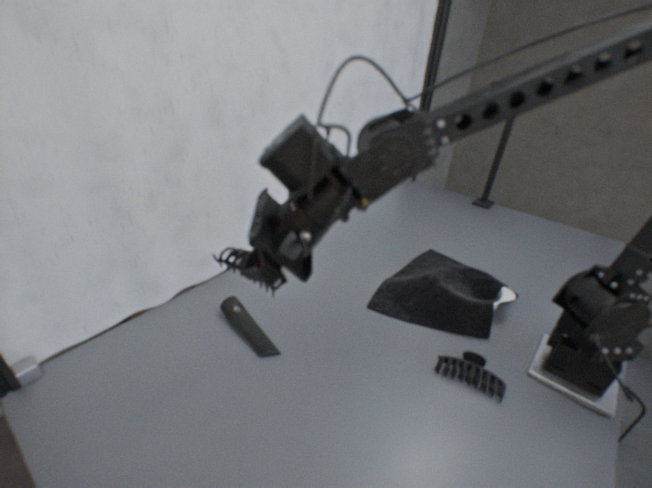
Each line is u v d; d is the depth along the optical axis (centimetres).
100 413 51.0
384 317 71.4
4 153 44.6
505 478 46.0
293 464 46.2
